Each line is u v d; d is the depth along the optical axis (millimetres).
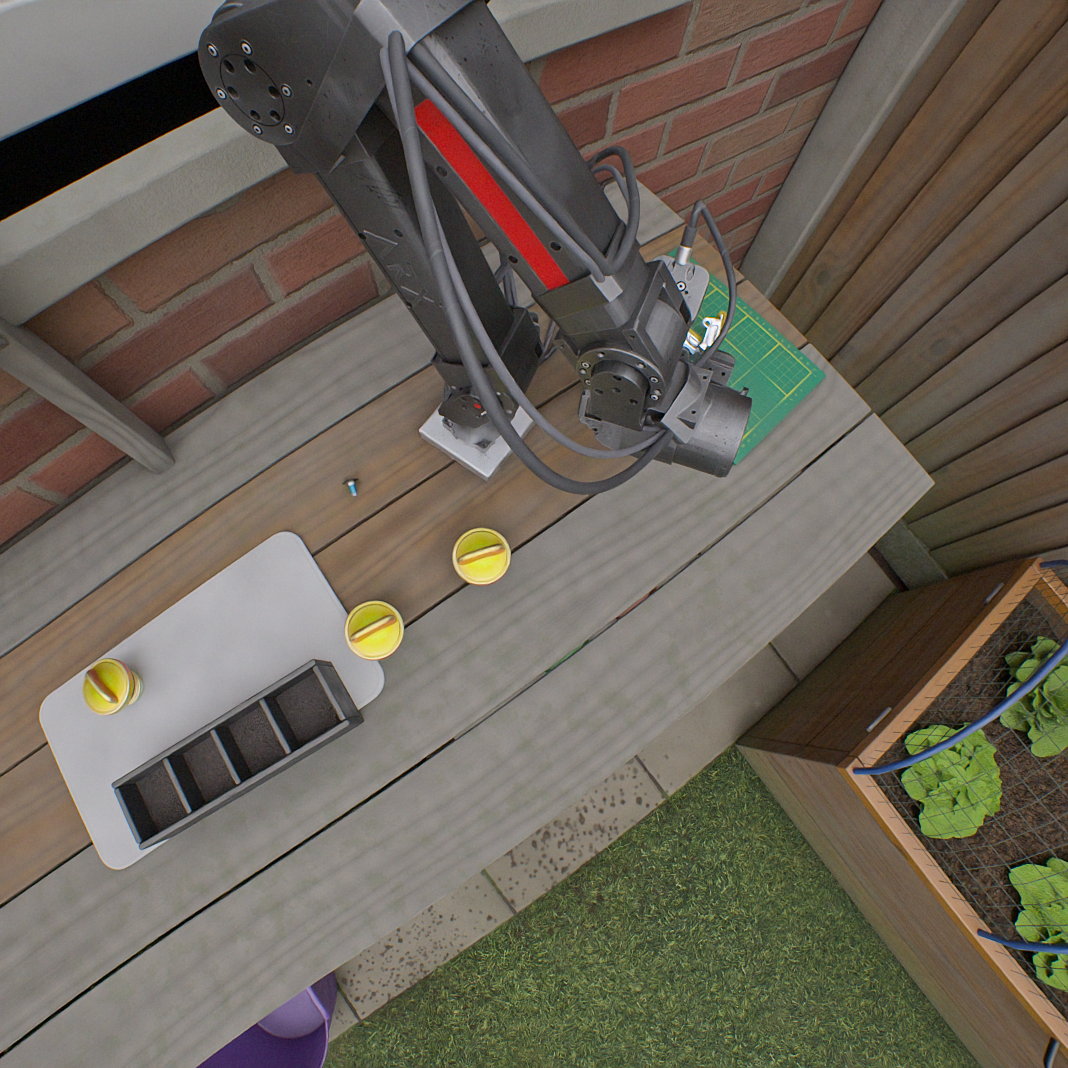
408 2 164
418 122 223
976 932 736
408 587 520
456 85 181
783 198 1017
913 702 842
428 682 495
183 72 358
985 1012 868
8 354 336
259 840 450
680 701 492
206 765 442
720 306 615
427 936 1140
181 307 465
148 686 483
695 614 515
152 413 544
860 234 959
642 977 1117
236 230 438
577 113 558
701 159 773
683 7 505
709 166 802
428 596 517
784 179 990
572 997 1103
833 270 1061
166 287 438
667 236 649
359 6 158
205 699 481
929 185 797
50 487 522
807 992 1103
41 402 439
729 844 1205
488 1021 1086
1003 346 846
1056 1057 745
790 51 663
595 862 1195
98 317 416
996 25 629
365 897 439
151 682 484
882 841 841
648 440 344
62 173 327
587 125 583
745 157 838
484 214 262
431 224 178
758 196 989
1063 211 676
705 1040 1075
